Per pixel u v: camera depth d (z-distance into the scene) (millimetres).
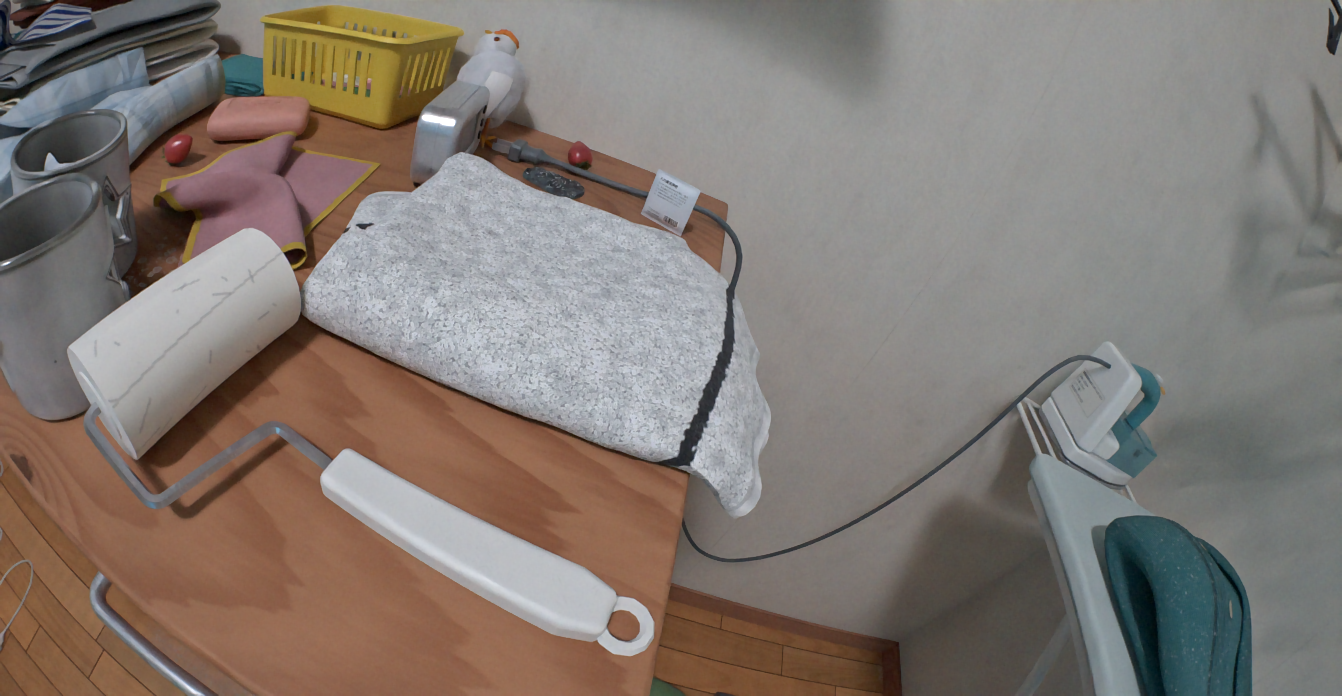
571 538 198
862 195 495
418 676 139
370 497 164
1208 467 452
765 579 944
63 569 523
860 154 470
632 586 191
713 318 288
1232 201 338
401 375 226
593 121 505
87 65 261
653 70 462
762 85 451
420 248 232
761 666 976
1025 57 361
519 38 461
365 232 228
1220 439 441
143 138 260
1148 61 304
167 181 260
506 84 416
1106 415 428
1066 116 380
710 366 261
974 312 541
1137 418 456
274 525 154
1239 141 292
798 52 424
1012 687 665
